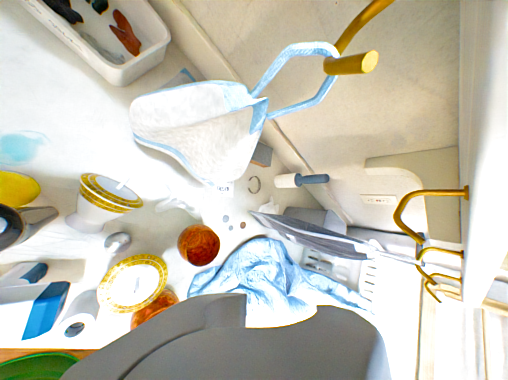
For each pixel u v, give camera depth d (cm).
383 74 29.3
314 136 48.8
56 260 28.2
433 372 54.1
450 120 30.8
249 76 41.2
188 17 34.0
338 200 75.9
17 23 25.8
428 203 31.9
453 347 55.0
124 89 34.2
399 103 32.1
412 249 67.1
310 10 26.4
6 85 25.1
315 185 69.5
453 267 59.0
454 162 32.6
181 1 33.3
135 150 35.3
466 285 21.0
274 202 62.4
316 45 6.1
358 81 31.9
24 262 26.1
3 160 24.9
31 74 26.6
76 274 29.6
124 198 27.9
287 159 61.9
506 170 7.4
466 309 57.3
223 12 31.8
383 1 5.9
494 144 6.7
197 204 42.9
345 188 65.1
